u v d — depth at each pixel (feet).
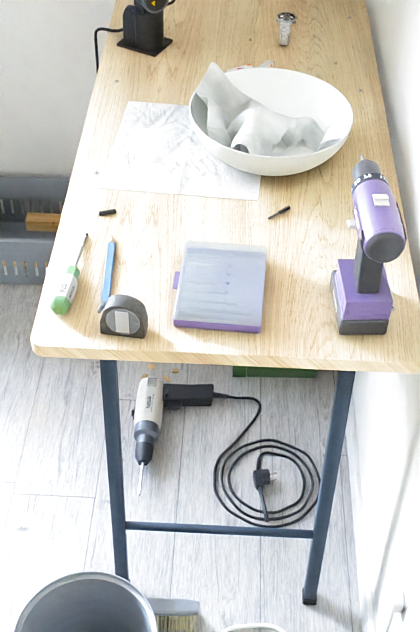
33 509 6.837
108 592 5.512
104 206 5.235
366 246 4.021
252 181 5.428
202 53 6.519
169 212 5.206
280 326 4.567
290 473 7.113
